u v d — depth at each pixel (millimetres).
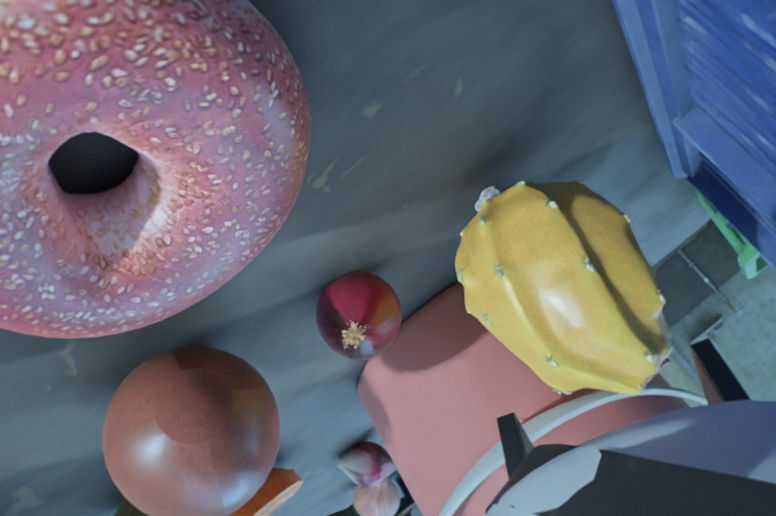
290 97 127
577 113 253
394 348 326
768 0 117
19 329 131
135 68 101
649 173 366
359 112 177
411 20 160
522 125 235
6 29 88
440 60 179
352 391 375
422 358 316
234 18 110
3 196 105
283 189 140
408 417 319
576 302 208
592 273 207
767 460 81
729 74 189
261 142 127
